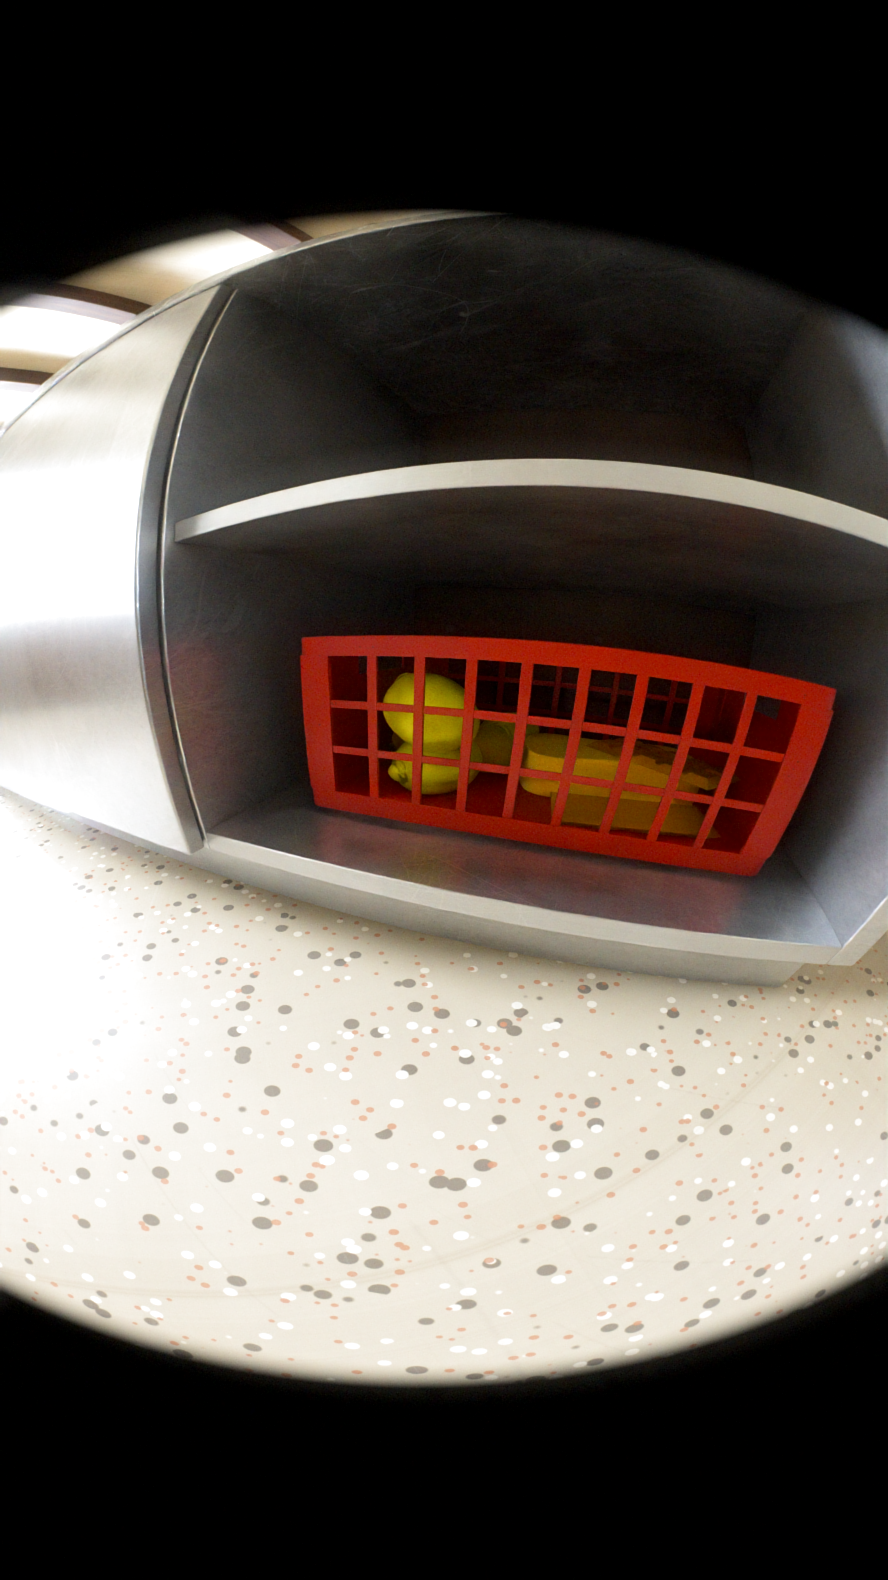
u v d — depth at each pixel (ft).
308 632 1.352
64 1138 0.390
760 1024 0.791
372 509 0.645
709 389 0.578
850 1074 0.503
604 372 0.675
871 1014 0.679
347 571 1.421
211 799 1.162
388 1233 0.325
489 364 0.746
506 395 1.037
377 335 0.517
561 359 0.630
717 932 0.744
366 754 1.154
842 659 0.800
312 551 1.029
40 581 0.823
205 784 1.126
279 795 1.433
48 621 0.889
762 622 1.383
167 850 1.625
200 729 1.057
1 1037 0.612
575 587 1.612
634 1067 0.742
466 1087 0.730
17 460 0.578
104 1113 0.509
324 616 1.400
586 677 0.847
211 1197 0.359
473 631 2.024
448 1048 0.848
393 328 0.467
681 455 1.087
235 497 0.807
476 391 1.019
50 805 2.028
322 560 1.182
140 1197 0.302
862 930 0.585
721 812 1.275
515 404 1.127
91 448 0.513
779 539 0.458
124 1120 0.508
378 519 0.721
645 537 0.680
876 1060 0.504
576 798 1.298
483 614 1.957
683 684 1.779
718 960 0.948
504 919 0.914
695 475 0.367
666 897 0.882
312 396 0.738
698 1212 0.268
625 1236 0.255
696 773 1.114
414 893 0.968
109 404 0.405
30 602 0.886
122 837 1.759
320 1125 0.607
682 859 0.969
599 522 0.632
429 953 1.193
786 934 0.703
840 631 0.783
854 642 0.721
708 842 1.069
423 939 1.255
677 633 1.661
